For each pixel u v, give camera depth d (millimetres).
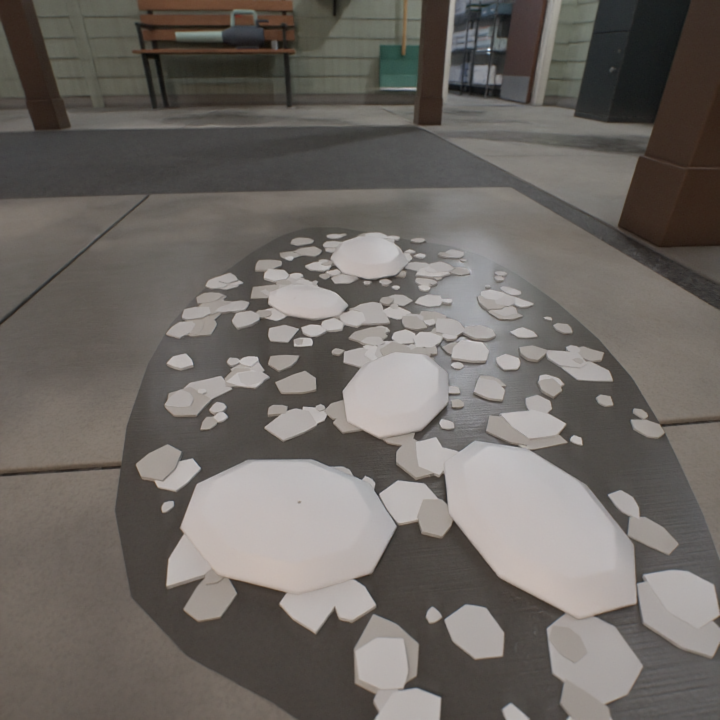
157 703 261
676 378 543
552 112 3953
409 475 411
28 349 589
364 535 339
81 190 1375
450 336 616
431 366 528
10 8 2366
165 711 258
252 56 4144
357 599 311
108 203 1219
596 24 3262
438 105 2863
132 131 2645
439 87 2814
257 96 4330
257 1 3860
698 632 292
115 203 1219
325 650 286
